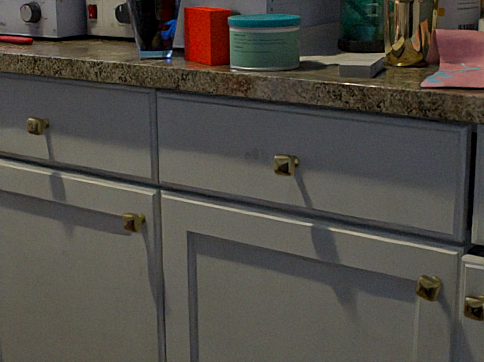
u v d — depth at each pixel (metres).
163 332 1.451
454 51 1.203
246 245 1.311
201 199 1.344
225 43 1.301
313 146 1.203
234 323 1.362
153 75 1.310
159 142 1.365
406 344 1.194
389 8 1.245
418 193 1.127
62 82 1.463
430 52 1.240
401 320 1.190
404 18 1.234
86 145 1.456
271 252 1.293
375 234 1.181
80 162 1.472
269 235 1.278
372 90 1.109
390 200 1.152
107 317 1.525
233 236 1.317
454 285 1.127
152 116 1.365
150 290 1.440
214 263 1.360
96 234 1.498
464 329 1.116
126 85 1.385
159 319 1.447
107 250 1.490
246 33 1.231
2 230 1.642
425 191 1.120
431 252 1.135
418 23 1.233
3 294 1.681
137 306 1.465
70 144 1.477
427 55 1.246
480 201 1.082
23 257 1.623
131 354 1.510
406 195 1.137
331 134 1.182
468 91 1.061
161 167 1.369
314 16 1.454
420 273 1.150
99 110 1.422
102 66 1.365
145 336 1.469
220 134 1.290
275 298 1.306
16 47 1.558
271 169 1.250
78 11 1.657
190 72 1.269
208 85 1.255
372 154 1.153
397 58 1.258
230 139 1.281
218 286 1.365
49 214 1.556
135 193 1.414
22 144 1.547
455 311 1.136
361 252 1.195
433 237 1.157
